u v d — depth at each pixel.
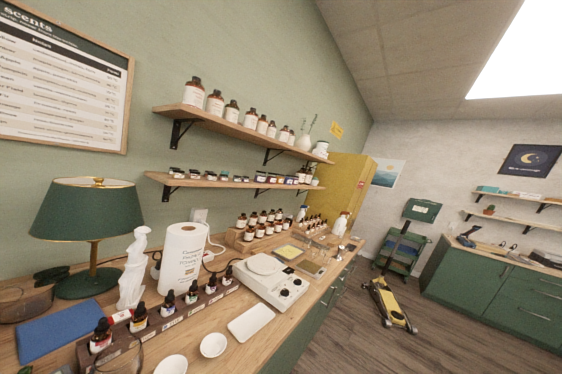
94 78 0.506
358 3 1.003
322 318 1.224
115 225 0.467
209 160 0.879
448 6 0.937
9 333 0.387
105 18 0.489
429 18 1.018
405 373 1.145
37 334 0.390
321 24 1.135
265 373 0.563
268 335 0.486
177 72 0.654
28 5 0.402
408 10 0.994
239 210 1.171
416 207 2.371
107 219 0.452
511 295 1.623
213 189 0.957
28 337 0.380
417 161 2.467
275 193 1.420
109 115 0.555
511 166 1.976
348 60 1.491
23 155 0.467
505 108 1.801
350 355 1.200
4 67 0.402
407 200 2.538
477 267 1.746
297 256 0.950
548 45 1.045
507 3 0.877
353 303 1.720
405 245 2.489
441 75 1.477
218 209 1.033
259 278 0.635
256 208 1.302
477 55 1.215
